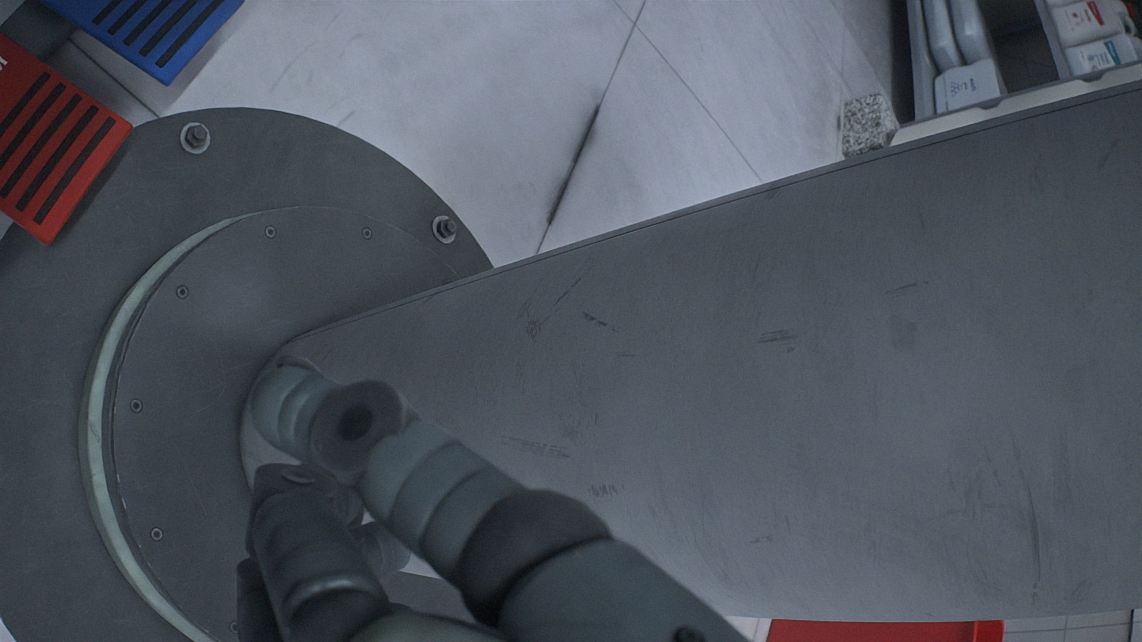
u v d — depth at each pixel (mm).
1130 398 114
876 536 161
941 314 147
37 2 396
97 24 407
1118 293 117
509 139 818
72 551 395
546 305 249
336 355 353
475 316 278
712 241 210
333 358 354
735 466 183
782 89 1370
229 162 531
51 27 405
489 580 90
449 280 551
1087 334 122
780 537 180
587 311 231
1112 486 119
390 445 107
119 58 508
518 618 83
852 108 1592
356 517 151
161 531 367
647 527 209
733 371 184
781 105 1350
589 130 921
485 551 92
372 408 112
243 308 431
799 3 1558
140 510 361
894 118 1586
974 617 167
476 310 281
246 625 116
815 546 174
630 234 251
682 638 75
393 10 727
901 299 155
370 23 704
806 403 169
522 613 83
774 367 176
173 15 443
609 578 84
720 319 192
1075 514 126
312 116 643
